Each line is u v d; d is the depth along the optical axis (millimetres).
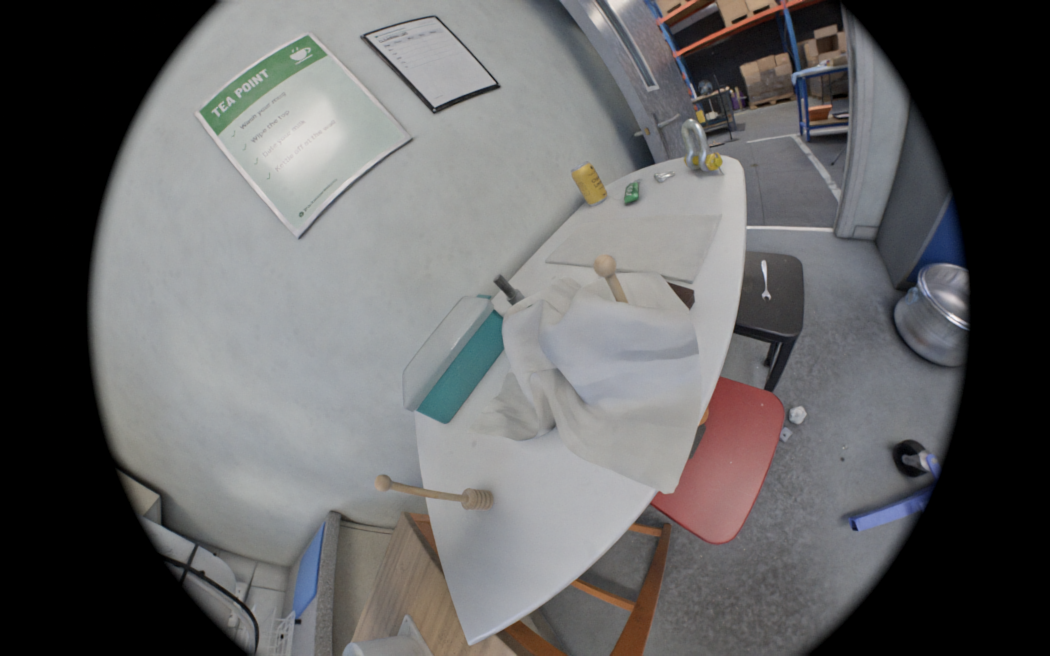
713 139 2203
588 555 75
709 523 140
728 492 152
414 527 191
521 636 57
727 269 143
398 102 254
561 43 383
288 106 129
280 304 228
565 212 552
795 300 216
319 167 213
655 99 423
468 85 308
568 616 306
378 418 375
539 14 302
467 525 129
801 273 222
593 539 81
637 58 363
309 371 277
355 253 302
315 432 286
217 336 142
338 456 319
